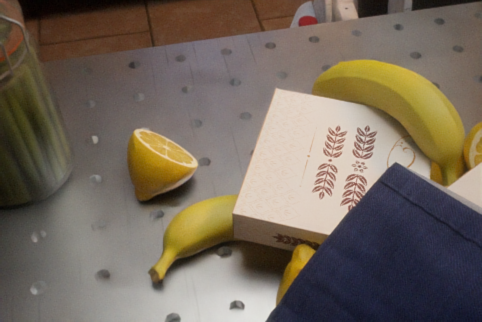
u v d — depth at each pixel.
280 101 0.526
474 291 0.350
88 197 0.554
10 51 0.443
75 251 0.517
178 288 0.495
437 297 0.363
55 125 0.531
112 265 0.509
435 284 0.366
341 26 0.713
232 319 0.478
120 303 0.487
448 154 0.468
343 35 0.703
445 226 0.375
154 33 1.867
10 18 0.467
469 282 0.353
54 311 0.482
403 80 0.485
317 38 0.703
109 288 0.495
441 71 0.663
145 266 0.508
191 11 1.938
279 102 0.526
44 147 0.513
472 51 0.685
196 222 0.495
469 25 0.715
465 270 0.357
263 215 0.454
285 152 0.491
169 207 0.547
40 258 0.513
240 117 0.627
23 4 1.960
